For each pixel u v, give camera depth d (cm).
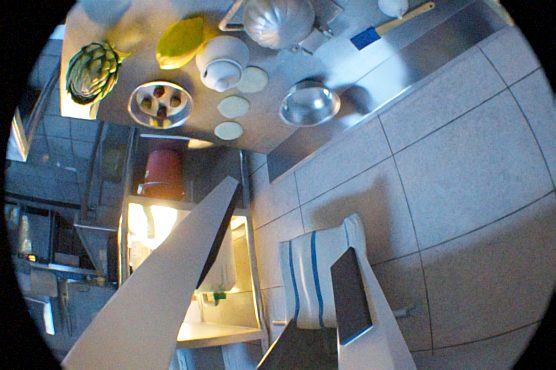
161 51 32.8
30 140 51.3
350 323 6.2
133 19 30.7
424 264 42.1
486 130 34.3
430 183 43.4
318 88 50.6
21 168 153.7
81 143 162.3
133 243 93.2
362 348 5.5
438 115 42.6
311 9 32.5
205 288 75.6
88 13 24.5
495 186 32.7
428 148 44.2
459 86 38.5
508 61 28.6
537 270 23.5
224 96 56.0
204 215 5.2
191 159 122.5
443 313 36.7
